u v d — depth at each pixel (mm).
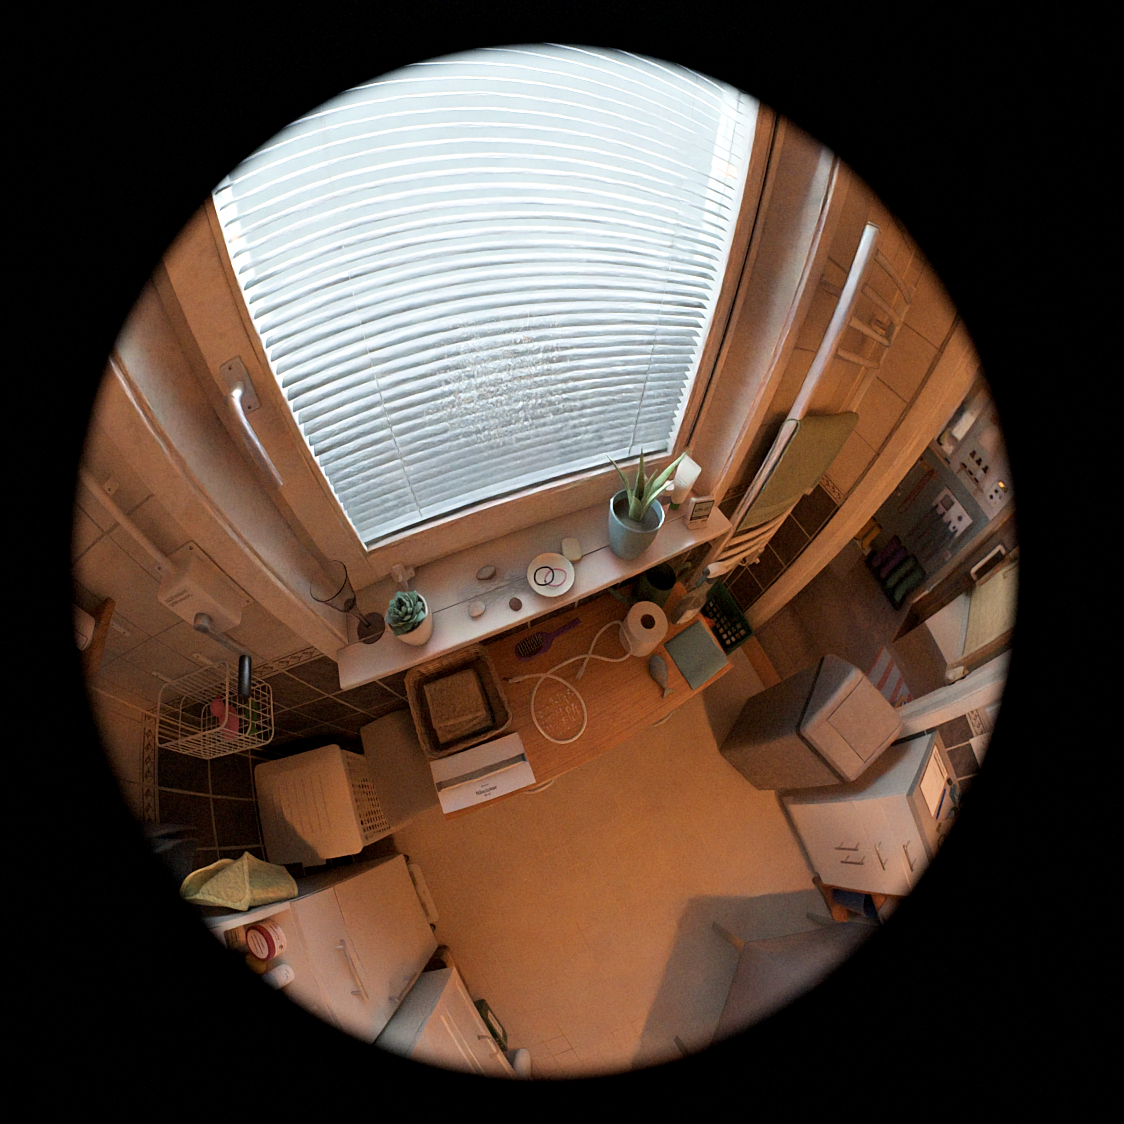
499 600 623
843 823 707
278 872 407
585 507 767
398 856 900
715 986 629
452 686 730
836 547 1027
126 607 221
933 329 331
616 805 1208
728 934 710
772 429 665
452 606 613
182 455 189
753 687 1494
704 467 756
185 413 191
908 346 432
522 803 1213
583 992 693
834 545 1035
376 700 845
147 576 228
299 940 299
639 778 1274
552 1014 623
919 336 384
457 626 590
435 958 690
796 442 560
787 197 250
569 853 1089
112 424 106
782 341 426
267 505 372
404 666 544
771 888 883
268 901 314
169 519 215
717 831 1100
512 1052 481
